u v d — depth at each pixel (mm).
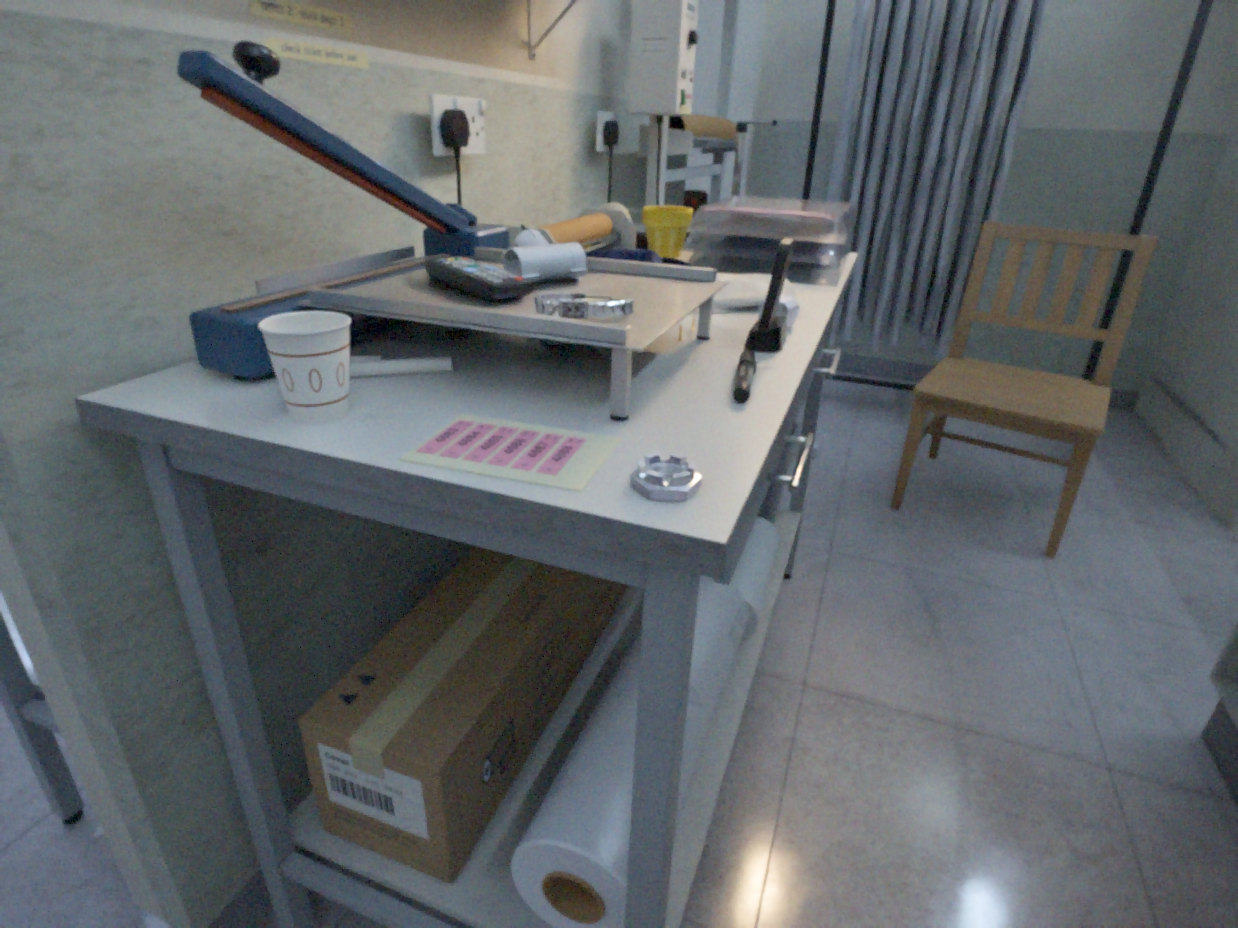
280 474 620
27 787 1251
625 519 462
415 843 885
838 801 1278
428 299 721
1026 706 1505
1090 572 1989
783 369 771
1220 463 2367
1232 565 2039
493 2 1191
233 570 887
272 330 591
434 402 650
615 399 613
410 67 1027
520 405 649
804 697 1517
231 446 580
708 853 1178
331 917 1063
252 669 947
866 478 2511
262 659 962
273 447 561
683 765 926
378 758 839
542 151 1448
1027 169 3016
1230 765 1320
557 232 1265
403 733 857
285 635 996
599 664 1281
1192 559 2065
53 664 762
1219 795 1302
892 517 2255
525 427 596
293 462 558
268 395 656
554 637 1099
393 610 1239
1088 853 1190
